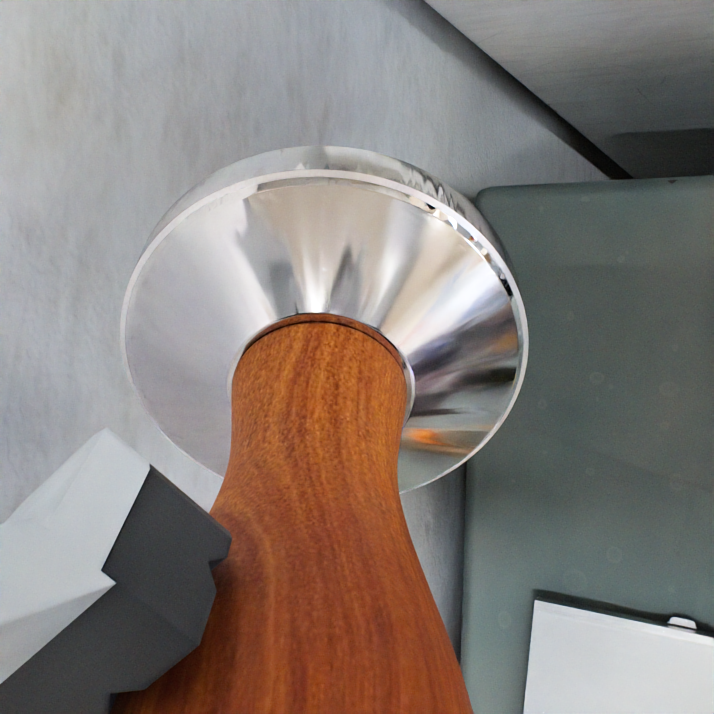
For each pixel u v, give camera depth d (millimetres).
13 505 188
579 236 345
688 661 319
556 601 342
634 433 336
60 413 199
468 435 148
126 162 214
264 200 128
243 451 115
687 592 327
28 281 190
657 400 332
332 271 129
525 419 352
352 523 98
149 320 138
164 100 225
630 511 336
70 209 200
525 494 352
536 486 350
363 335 131
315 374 122
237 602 85
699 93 416
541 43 356
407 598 91
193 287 133
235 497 105
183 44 231
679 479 329
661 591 331
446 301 133
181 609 76
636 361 336
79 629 75
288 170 128
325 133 292
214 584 81
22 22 187
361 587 88
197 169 237
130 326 140
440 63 369
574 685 335
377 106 323
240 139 253
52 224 195
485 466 359
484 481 359
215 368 136
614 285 339
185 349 137
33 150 190
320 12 288
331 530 95
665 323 331
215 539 85
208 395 140
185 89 232
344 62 302
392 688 79
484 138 413
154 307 137
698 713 317
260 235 129
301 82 279
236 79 251
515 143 450
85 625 74
